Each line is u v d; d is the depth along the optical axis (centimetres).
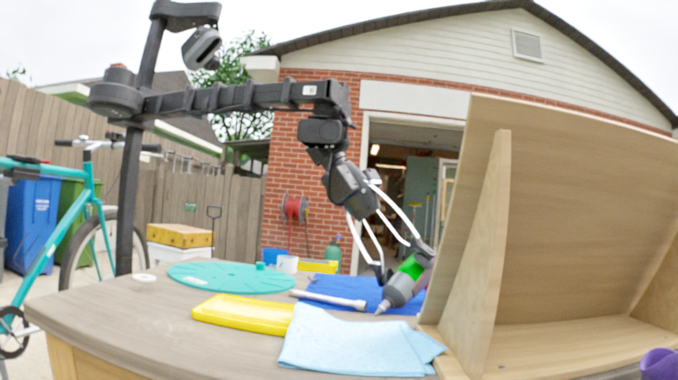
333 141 55.6
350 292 70.0
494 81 451.4
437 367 33.1
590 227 36.4
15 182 76.6
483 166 34.8
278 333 41.7
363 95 461.8
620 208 34.5
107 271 310.4
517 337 39.8
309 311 47.4
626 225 35.5
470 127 33.0
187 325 40.5
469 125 33.0
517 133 32.5
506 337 40.2
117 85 59.7
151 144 112.4
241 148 972.0
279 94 56.7
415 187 638.1
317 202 459.8
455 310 37.9
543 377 27.4
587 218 35.9
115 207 438.5
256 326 42.0
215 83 61.0
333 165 60.9
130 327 35.3
